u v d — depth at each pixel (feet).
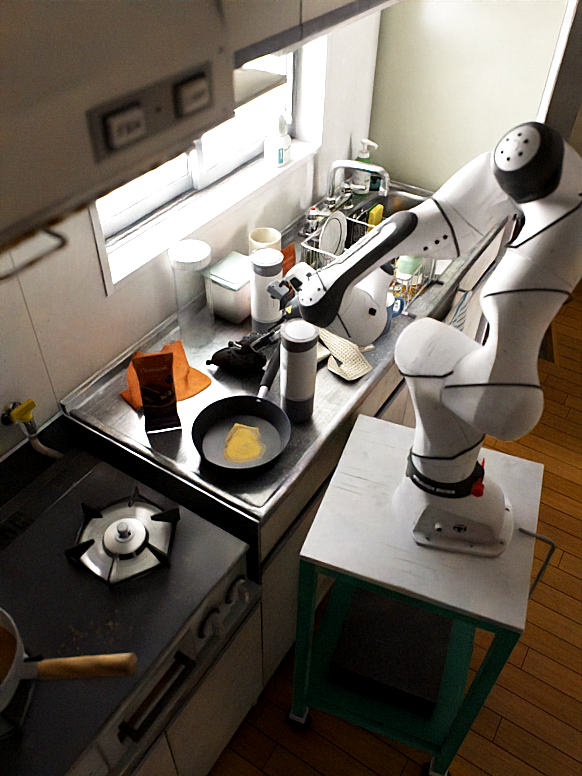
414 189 7.083
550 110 10.862
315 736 5.626
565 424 8.419
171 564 3.850
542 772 5.456
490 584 3.709
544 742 5.626
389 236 3.569
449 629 5.252
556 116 10.865
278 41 3.123
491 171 3.423
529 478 4.279
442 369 3.242
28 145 1.606
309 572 3.921
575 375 9.119
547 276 3.048
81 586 3.735
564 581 6.764
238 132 5.600
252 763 5.463
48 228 1.744
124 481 4.293
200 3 1.968
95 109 1.732
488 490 3.834
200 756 4.733
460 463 3.548
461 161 6.663
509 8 5.648
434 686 4.919
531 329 3.107
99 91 1.728
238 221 5.527
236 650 4.499
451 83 6.274
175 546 3.940
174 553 3.905
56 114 1.641
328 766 5.457
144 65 1.826
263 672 5.361
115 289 4.512
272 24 3.046
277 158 5.769
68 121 1.680
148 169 2.008
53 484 4.264
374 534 3.939
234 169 5.761
